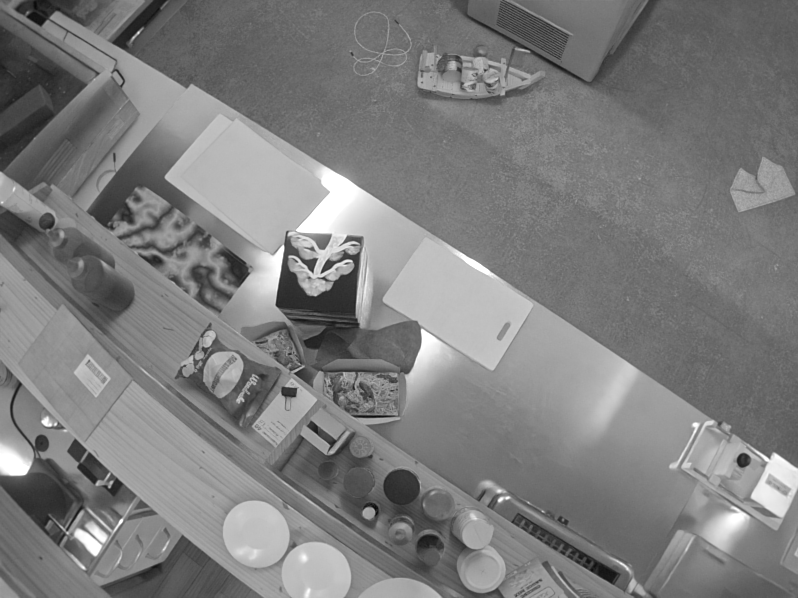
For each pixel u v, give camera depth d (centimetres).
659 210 269.4
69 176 176.5
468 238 264.7
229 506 103.6
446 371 159.7
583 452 154.3
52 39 169.4
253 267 166.7
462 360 160.5
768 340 253.6
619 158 276.0
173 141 177.1
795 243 266.3
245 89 284.3
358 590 100.1
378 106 281.7
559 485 152.1
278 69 287.3
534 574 117.4
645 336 254.0
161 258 167.0
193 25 295.8
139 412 107.7
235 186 172.2
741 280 261.0
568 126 280.0
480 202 269.2
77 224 131.9
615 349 252.4
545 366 160.2
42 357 109.6
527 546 122.7
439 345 161.5
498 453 154.3
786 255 264.6
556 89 285.4
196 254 167.5
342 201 172.0
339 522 103.3
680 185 272.9
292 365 152.3
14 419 152.1
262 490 104.5
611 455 154.1
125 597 187.5
